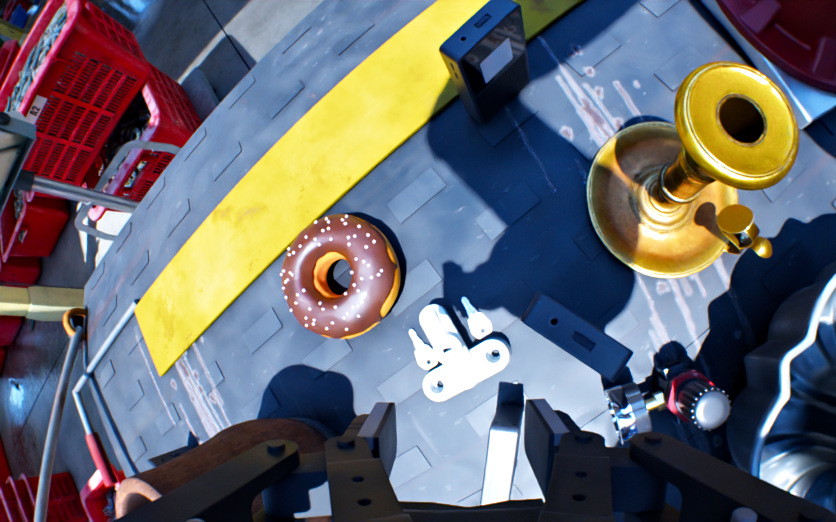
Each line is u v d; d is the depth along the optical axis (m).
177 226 0.435
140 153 0.945
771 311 0.228
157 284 0.425
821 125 0.217
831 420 0.170
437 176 0.325
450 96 0.322
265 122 0.404
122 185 0.990
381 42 0.358
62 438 1.758
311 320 0.308
